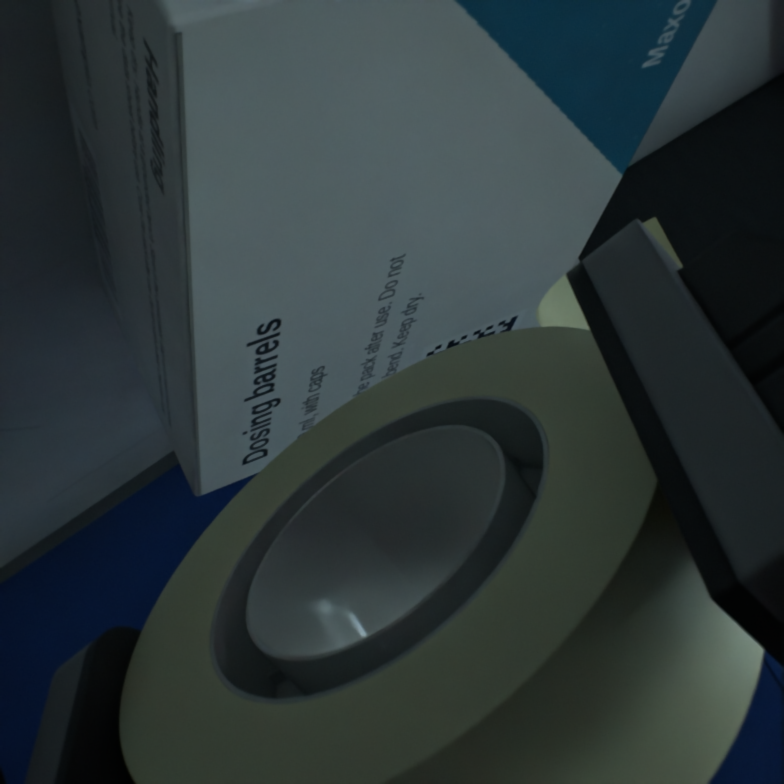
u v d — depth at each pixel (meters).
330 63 0.139
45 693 0.399
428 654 0.069
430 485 0.100
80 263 0.269
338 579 0.100
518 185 0.196
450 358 0.105
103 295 0.287
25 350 0.291
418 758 0.062
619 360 0.064
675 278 0.066
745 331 0.064
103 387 0.332
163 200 0.159
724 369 0.057
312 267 0.186
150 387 0.260
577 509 0.072
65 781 0.080
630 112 0.192
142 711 0.085
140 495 0.403
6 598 0.415
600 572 0.066
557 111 0.179
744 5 0.317
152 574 0.393
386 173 0.170
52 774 0.082
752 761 0.307
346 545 0.101
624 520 0.068
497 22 0.149
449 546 0.104
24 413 0.321
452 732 0.062
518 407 0.089
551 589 0.067
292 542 0.097
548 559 0.070
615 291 0.069
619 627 0.065
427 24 0.142
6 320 0.274
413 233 0.193
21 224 0.244
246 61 0.131
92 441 0.361
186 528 0.392
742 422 0.053
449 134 0.169
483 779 0.063
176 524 0.394
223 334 0.191
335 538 0.100
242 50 0.129
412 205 0.184
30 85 0.208
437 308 0.228
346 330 0.215
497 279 0.230
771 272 0.065
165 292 0.188
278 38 0.130
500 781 0.064
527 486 0.086
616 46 0.170
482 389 0.095
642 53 0.176
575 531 0.071
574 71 0.171
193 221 0.156
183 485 0.397
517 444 0.096
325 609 0.098
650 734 0.067
